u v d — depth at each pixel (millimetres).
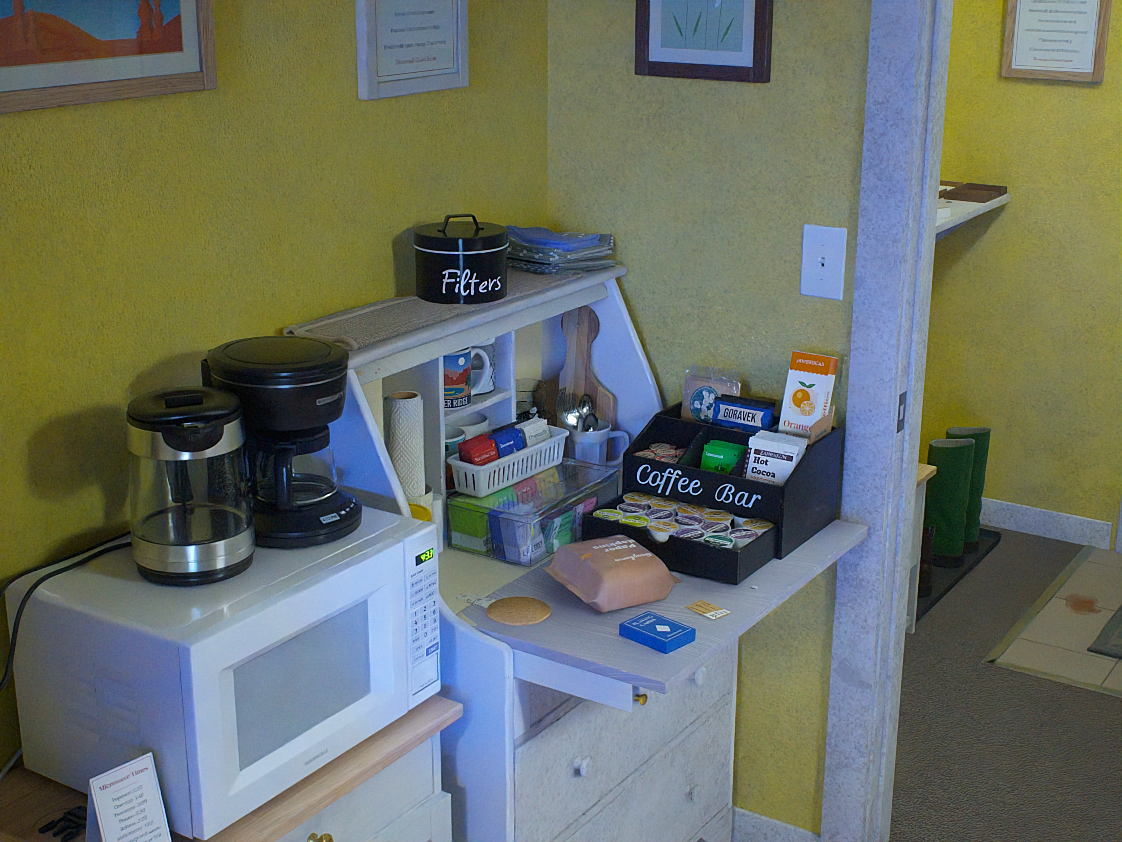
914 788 3372
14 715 2140
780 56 2687
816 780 3023
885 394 2721
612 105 2891
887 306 2678
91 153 2088
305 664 2068
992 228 4608
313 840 2118
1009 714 3688
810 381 2725
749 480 2600
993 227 4606
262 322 2417
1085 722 3653
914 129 2587
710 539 2533
